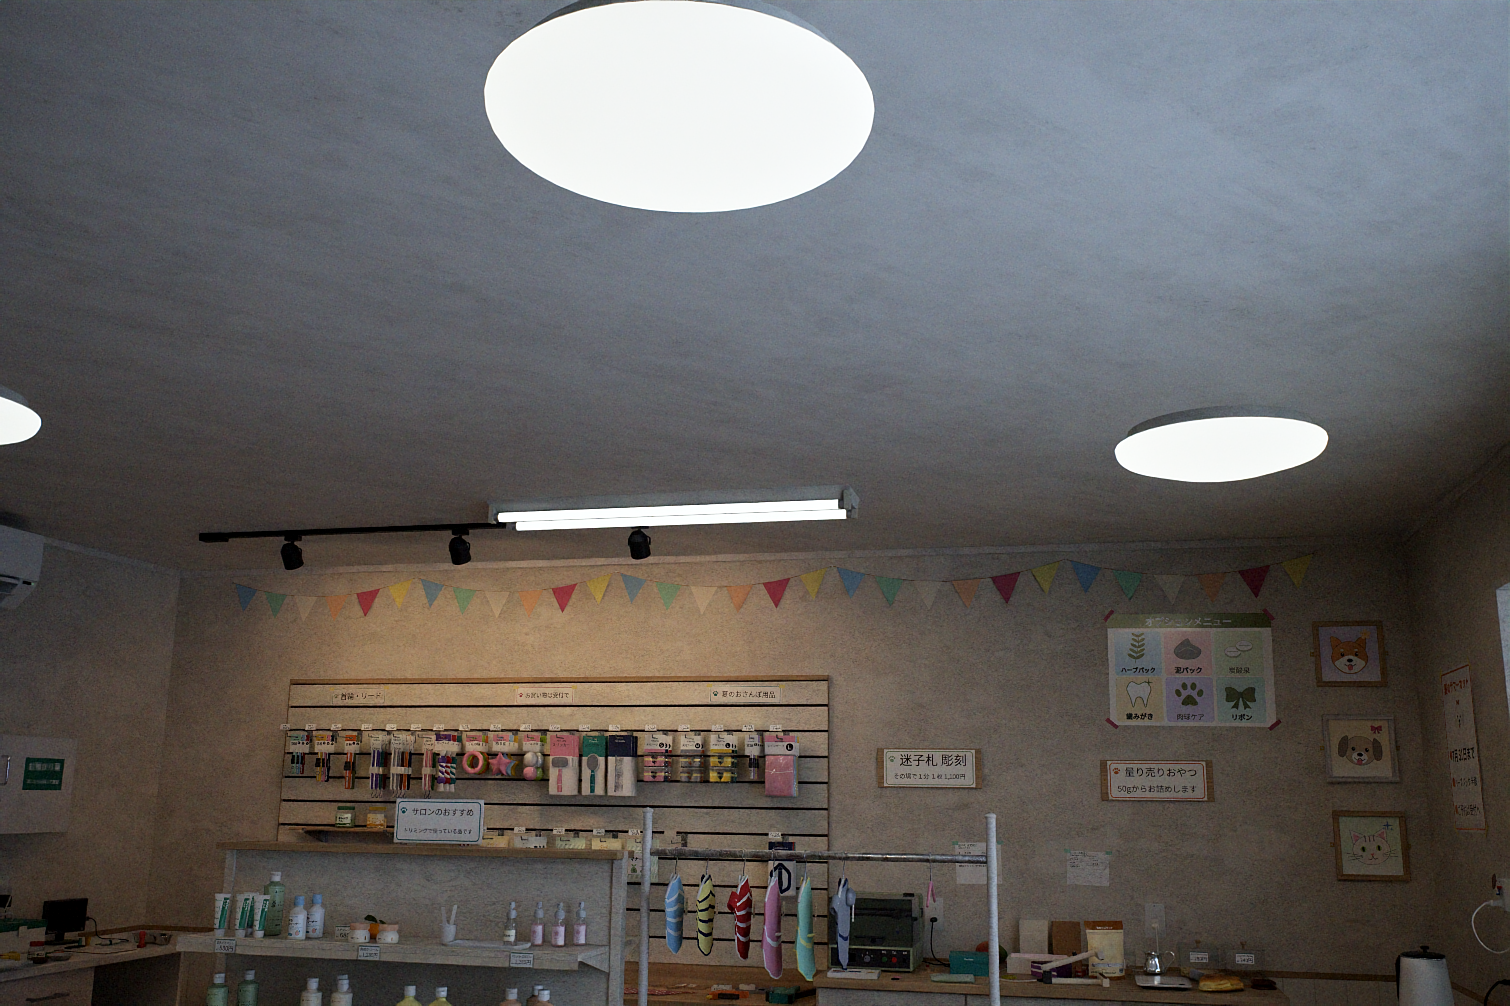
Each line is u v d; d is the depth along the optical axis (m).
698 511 4.335
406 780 5.500
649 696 5.402
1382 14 1.660
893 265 2.472
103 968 5.263
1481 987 4.102
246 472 4.156
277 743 5.777
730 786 5.246
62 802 5.110
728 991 4.855
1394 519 4.630
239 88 1.873
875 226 2.304
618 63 1.638
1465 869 4.231
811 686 5.254
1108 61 1.777
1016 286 2.565
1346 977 4.610
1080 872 4.891
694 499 4.357
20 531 4.851
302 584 5.914
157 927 5.722
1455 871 4.347
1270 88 1.838
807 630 5.328
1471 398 3.234
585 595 5.584
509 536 5.144
